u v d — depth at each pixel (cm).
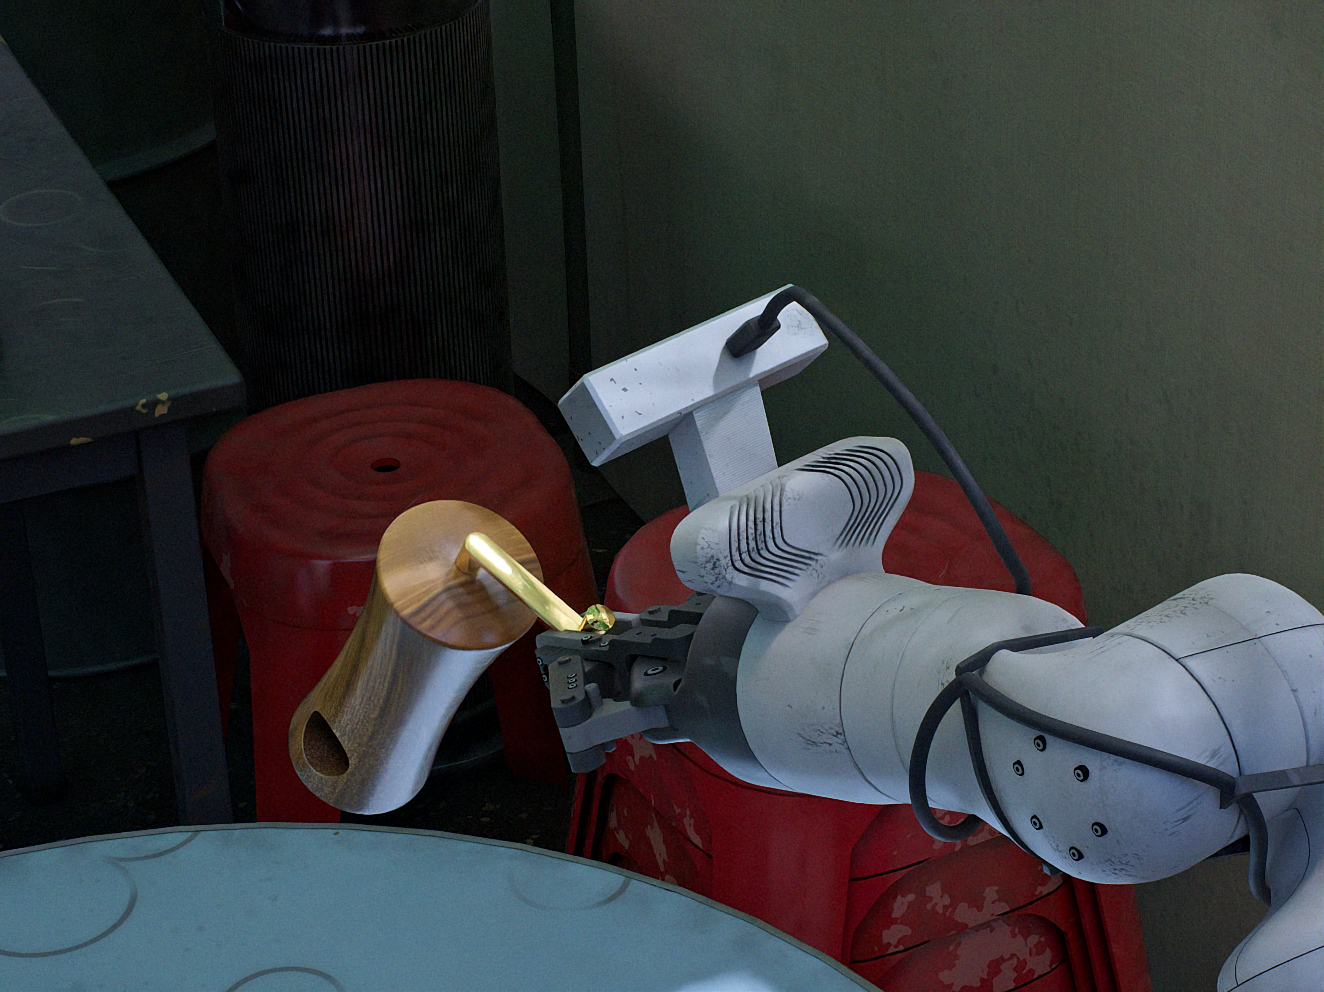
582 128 328.9
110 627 320.1
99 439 211.7
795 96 276.8
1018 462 256.5
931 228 263.2
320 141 276.7
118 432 211.9
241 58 275.9
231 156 282.4
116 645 321.2
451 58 277.0
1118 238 232.8
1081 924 214.3
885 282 272.8
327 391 287.9
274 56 273.5
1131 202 229.8
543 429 267.5
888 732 103.3
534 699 297.3
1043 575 209.0
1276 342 214.2
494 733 307.0
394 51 273.3
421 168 279.1
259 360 290.9
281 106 275.9
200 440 316.1
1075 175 236.2
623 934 161.3
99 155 298.1
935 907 206.7
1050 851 96.7
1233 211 216.1
